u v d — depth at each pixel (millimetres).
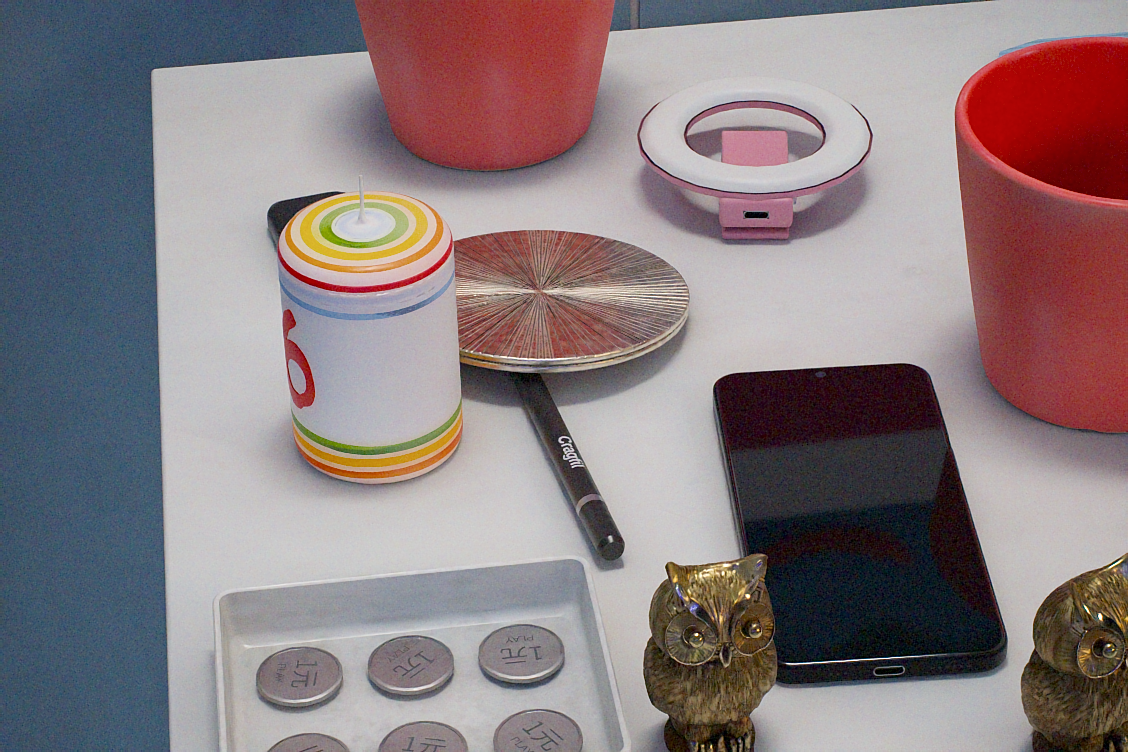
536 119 1036
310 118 1087
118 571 1323
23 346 1247
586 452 902
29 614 1330
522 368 916
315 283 849
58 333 1245
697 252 1000
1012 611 831
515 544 863
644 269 975
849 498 863
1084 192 944
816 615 819
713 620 749
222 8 1168
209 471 897
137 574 1325
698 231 1012
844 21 1145
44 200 1207
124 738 1380
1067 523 866
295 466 899
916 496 863
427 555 859
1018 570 847
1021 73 917
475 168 1048
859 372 918
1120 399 891
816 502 862
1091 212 840
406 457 884
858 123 1026
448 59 1013
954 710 795
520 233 1000
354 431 876
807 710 797
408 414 875
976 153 863
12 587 1320
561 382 935
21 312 1237
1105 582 746
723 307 970
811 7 1205
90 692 1361
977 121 901
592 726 790
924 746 783
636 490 884
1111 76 926
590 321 939
